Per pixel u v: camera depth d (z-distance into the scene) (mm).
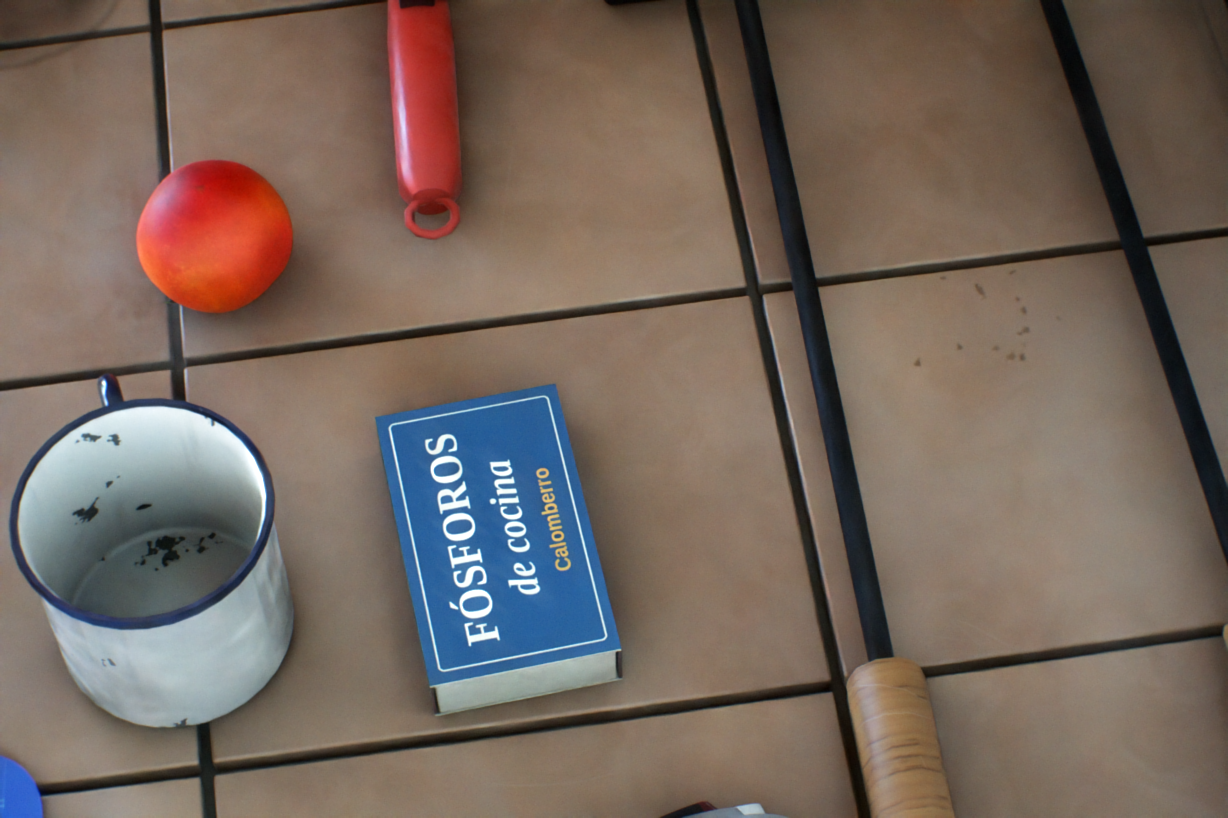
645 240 1026
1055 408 982
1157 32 1080
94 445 899
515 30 1085
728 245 1025
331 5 1099
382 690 923
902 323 1004
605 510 961
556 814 897
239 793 903
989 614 936
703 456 973
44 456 884
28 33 1090
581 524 932
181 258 976
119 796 903
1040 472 967
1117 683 920
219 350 1002
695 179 1042
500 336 1003
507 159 1049
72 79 1075
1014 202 1034
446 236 1029
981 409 982
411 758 910
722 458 972
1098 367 992
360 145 1054
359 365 997
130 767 909
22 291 1018
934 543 952
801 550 951
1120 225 1006
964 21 1084
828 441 956
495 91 1068
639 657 929
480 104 1064
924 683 900
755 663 927
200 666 882
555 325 1005
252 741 913
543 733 914
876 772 879
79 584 942
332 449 977
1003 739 909
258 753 911
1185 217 1029
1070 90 1045
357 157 1051
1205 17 1084
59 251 1028
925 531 955
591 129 1056
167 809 900
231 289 984
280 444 979
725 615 937
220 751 912
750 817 878
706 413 983
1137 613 935
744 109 1061
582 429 980
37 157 1054
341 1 1098
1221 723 911
